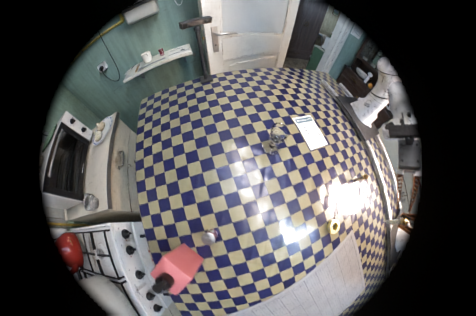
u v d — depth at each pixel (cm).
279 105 46.5
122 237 35.1
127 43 37.5
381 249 23.6
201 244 31.7
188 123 44.0
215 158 39.5
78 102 45.2
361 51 54.0
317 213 33.4
